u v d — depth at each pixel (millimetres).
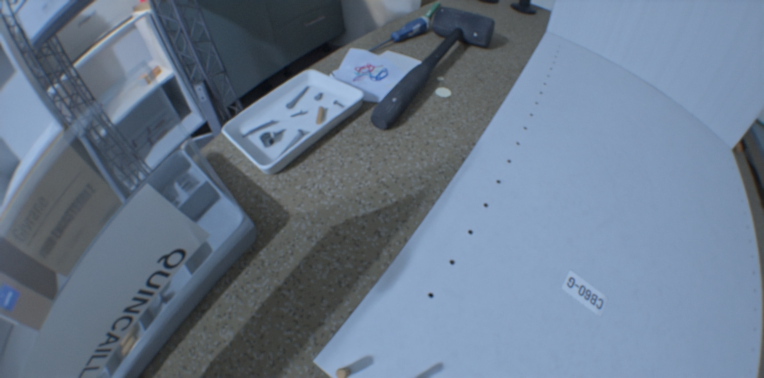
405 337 177
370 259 232
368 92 366
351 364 167
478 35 409
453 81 378
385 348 173
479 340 172
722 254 166
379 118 303
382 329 181
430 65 355
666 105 339
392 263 210
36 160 578
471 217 230
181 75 1080
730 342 102
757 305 103
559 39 456
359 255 234
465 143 304
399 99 312
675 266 176
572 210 227
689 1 200
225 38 1159
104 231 80
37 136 662
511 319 178
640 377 127
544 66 380
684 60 282
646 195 229
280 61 1549
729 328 112
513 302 185
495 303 186
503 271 200
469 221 228
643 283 175
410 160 293
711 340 116
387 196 268
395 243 239
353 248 238
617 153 267
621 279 182
